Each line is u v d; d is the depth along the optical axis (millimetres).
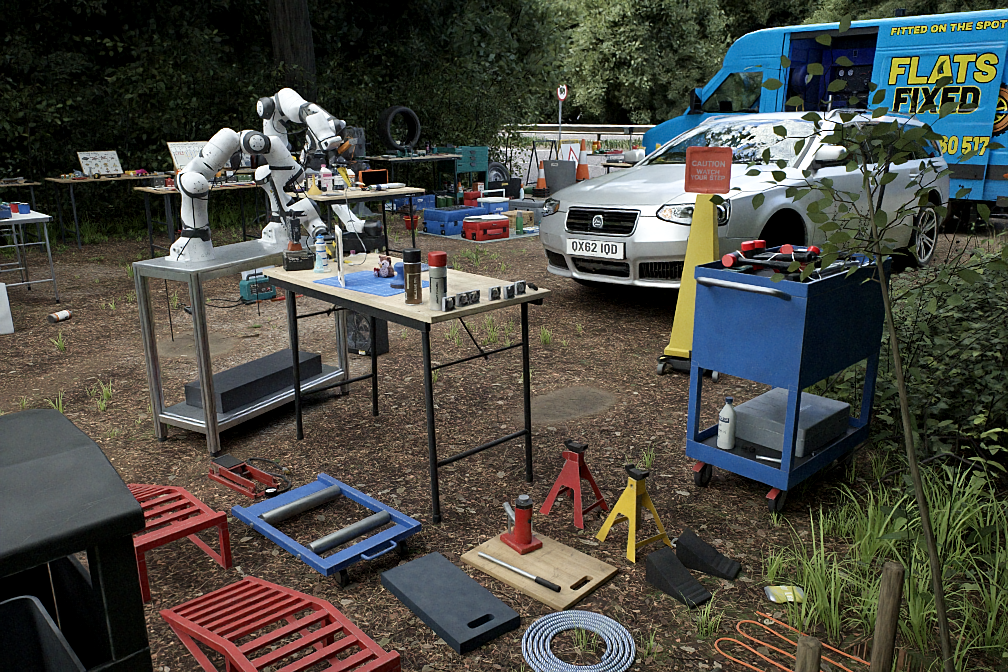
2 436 1206
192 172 3445
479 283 3239
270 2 11453
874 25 9923
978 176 9240
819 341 2886
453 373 4708
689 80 39082
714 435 3373
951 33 9224
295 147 12012
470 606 2435
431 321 2721
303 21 11581
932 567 1889
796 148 1846
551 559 2728
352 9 15029
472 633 2309
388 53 15505
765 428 3239
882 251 1800
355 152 8411
